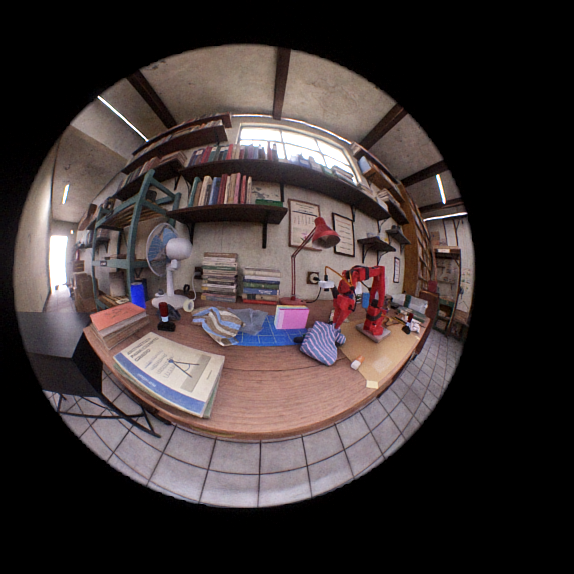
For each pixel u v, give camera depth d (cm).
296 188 71.7
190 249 53.9
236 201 57.2
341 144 52.2
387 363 8.7
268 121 58.4
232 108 42.7
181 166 62.7
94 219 65.1
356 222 69.4
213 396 12.6
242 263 80.8
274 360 24.8
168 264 52.9
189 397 10.4
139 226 83.4
